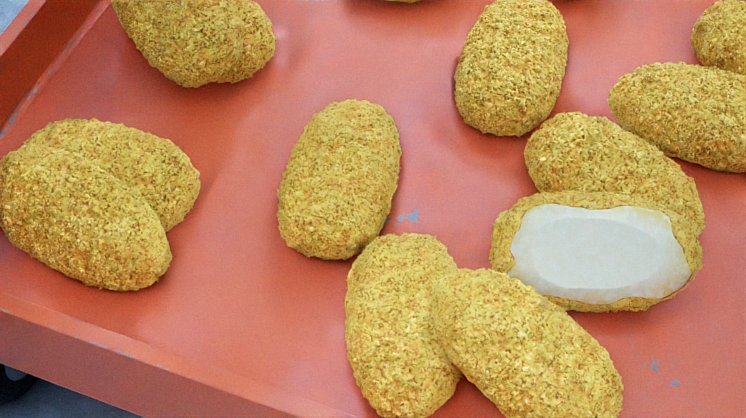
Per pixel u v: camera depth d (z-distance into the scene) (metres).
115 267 0.907
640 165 0.935
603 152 0.943
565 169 0.943
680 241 0.880
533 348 0.831
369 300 0.877
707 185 0.979
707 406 0.868
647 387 0.878
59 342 0.859
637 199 0.895
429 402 0.850
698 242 0.884
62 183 0.907
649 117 0.976
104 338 0.844
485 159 0.999
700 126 0.964
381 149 0.956
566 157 0.947
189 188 0.958
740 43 1.010
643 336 0.902
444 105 1.033
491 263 0.914
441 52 1.067
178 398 0.849
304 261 0.948
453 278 0.858
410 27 1.085
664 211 0.887
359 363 0.864
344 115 0.972
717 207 0.967
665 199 0.923
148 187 0.944
